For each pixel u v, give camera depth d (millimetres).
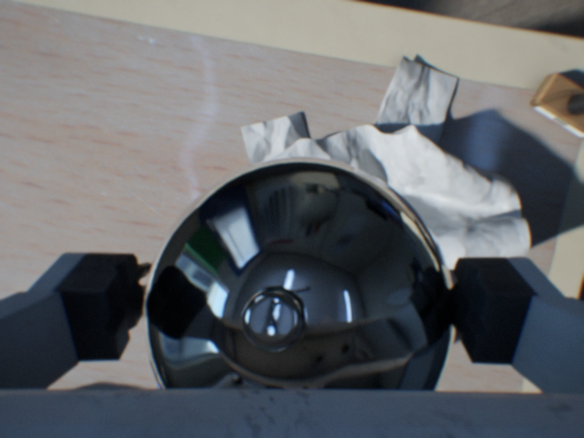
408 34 376
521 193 401
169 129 379
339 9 371
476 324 91
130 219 389
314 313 83
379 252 90
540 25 1274
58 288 83
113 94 372
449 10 1257
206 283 89
